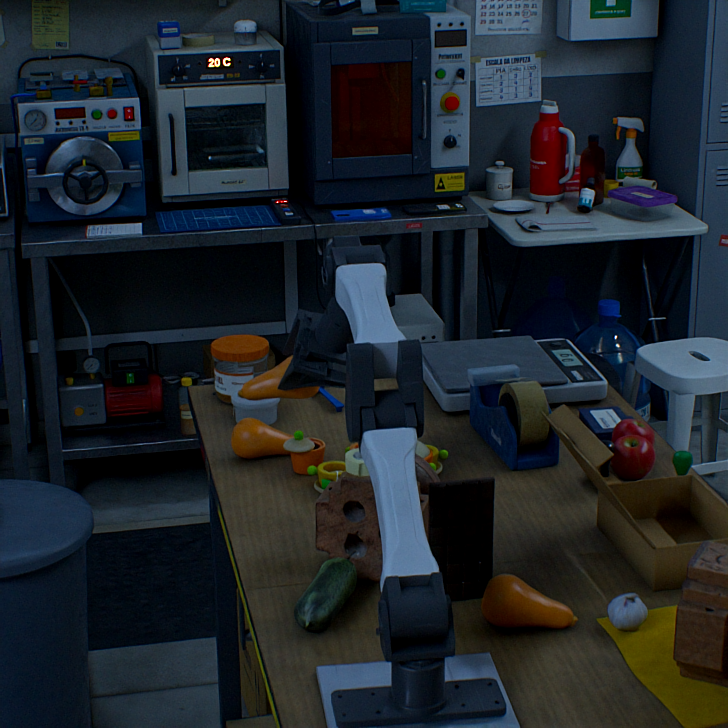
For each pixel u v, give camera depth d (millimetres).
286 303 4973
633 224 4549
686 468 2374
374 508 2119
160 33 4291
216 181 4391
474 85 4861
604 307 4614
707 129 4628
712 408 4569
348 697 1850
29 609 3049
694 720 1827
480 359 2842
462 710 1821
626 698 1876
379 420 1926
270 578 2175
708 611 1849
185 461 4810
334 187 4376
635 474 2437
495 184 4815
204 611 3922
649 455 2435
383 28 4252
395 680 1817
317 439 2523
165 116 4303
